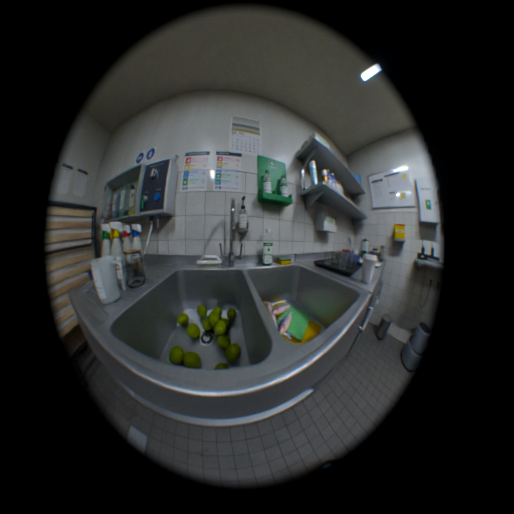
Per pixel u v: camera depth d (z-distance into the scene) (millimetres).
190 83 322
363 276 267
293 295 667
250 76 356
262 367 105
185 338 336
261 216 693
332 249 907
